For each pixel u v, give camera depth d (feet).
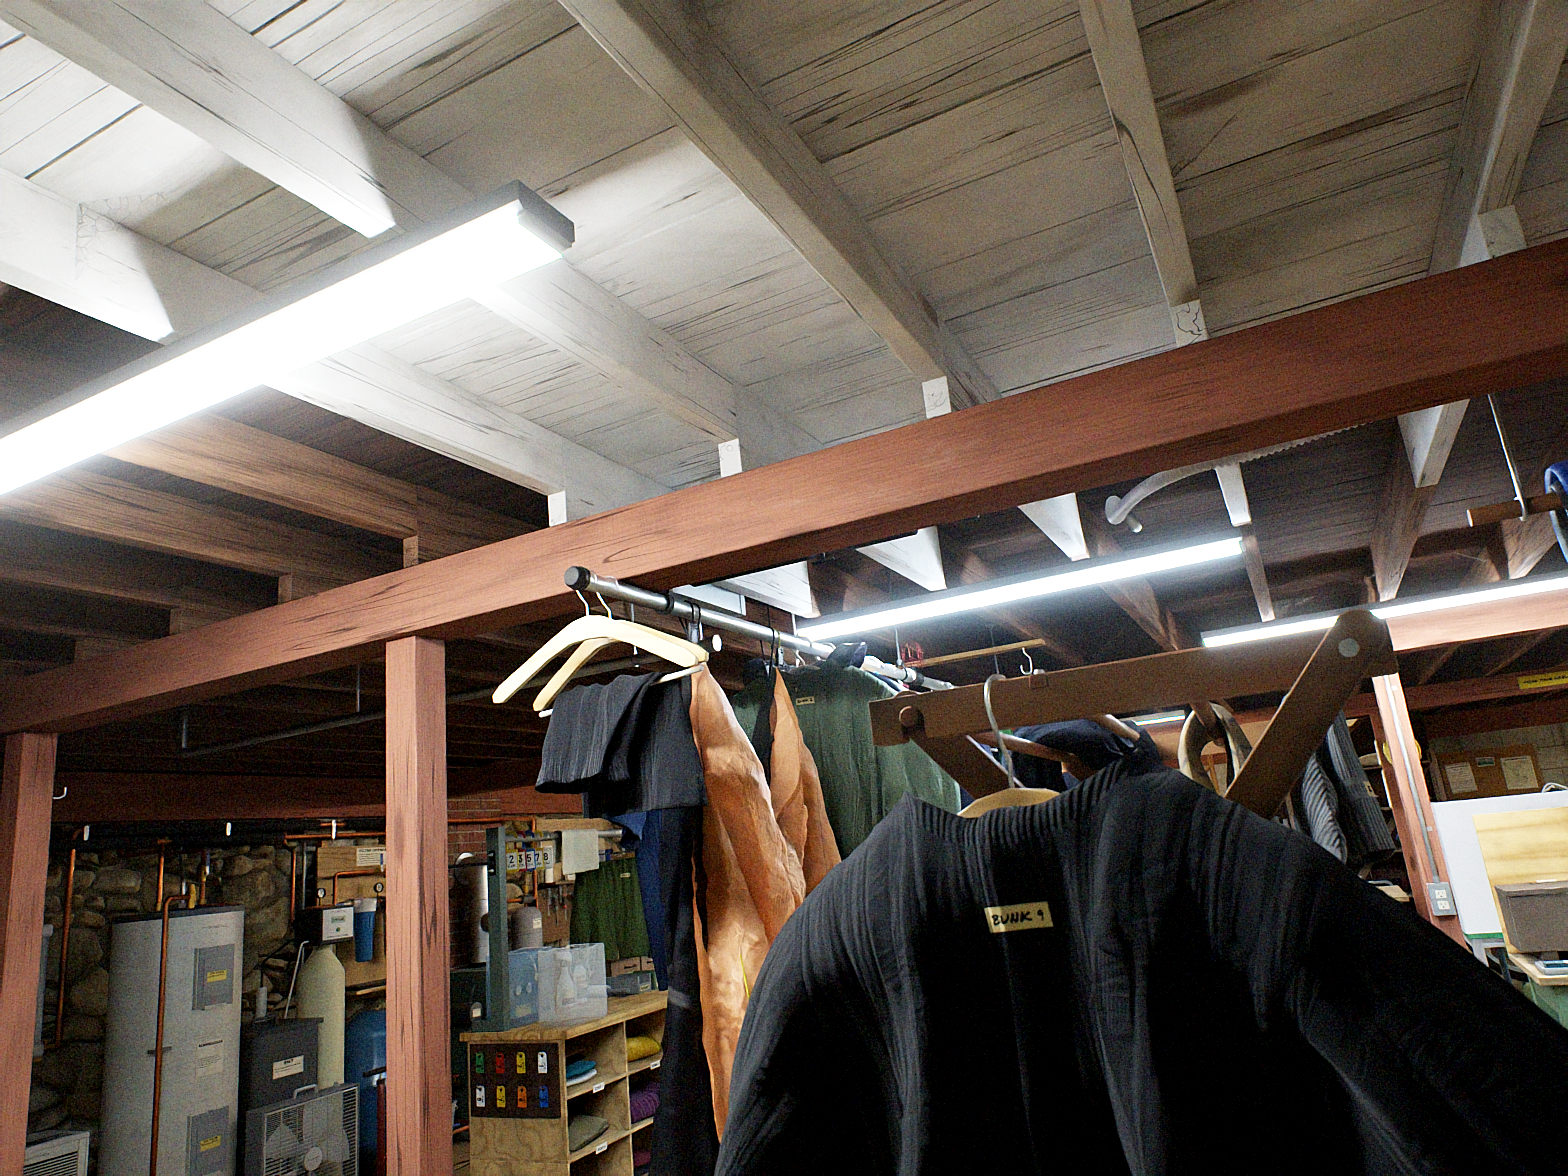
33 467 5.278
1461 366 4.516
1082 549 8.708
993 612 10.943
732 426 6.157
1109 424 5.183
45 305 4.839
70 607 8.917
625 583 6.458
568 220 3.952
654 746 5.942
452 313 5.268
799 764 7.676
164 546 7.015
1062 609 14.035
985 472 5.440
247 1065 15.242
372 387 5.415
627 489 7.440
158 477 6.861
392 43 3.553
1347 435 8.392
